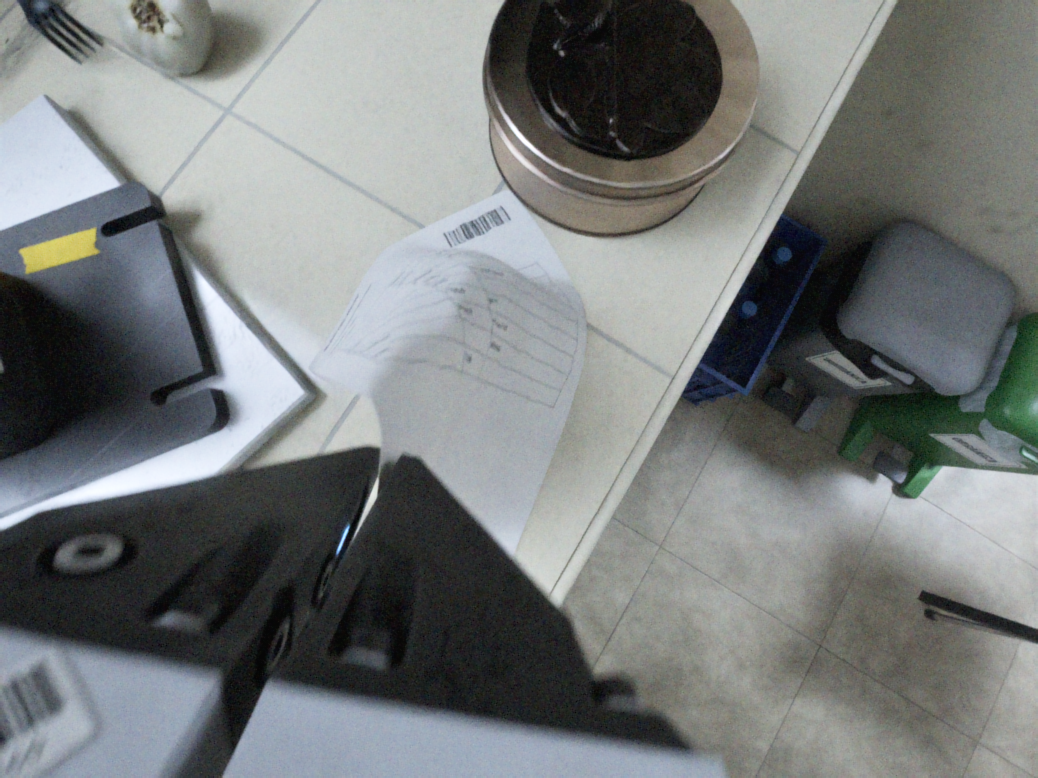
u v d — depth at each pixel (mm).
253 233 229
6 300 185
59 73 239
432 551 66
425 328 127
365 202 233
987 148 666
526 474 213
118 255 202
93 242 202
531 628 55
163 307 200
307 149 236
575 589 1069
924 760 1037
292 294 225
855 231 933
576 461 218
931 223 823
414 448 115
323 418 217
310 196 233
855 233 938
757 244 236
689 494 1108
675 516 1099
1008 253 788
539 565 211
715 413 1137
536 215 235
